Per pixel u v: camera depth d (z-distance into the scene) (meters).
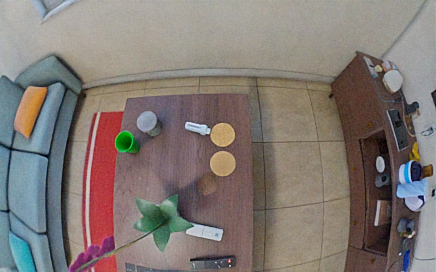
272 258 0.911
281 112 1.222
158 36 0.919
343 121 1.023
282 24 0.811
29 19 0.431
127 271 0.530
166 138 0.713
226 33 0.918
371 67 0.695
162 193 0.644
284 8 0.699
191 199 0.635
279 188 1.059
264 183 1.074
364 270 0.521
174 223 0.494
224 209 0.621
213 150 0.692
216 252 0.567
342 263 0.829
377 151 0.801
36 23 0.498
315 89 1.283
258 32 0.895
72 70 1.079
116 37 0.868
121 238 0.582
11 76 0.814
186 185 0.652
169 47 1.022
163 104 0.762
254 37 0.937
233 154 0.685
